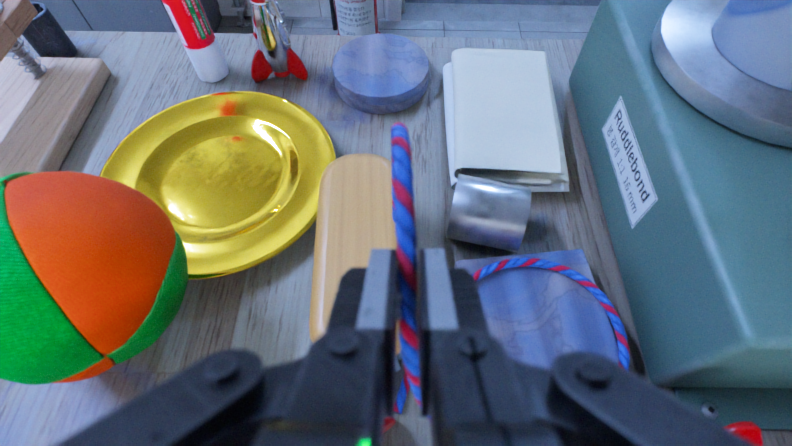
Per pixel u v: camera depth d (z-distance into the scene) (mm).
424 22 1727
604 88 296
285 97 358
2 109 325
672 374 219
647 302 240
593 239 291
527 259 257
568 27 1721
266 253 266
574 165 324
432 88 366
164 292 204
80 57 381
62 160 317
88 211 182
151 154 309
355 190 248
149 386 239
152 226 203
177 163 312
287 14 1720
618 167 274
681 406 62
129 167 302
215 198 296
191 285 271
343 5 1409
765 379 217
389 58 358
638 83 253
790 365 193
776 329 172
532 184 314
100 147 328
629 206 260
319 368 69
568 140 337
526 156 291
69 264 171
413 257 107
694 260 202
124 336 191
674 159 220
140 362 246
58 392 237
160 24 1402
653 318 234
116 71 372
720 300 185
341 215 239
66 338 175
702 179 211
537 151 293
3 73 346
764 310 176
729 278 184
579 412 63
